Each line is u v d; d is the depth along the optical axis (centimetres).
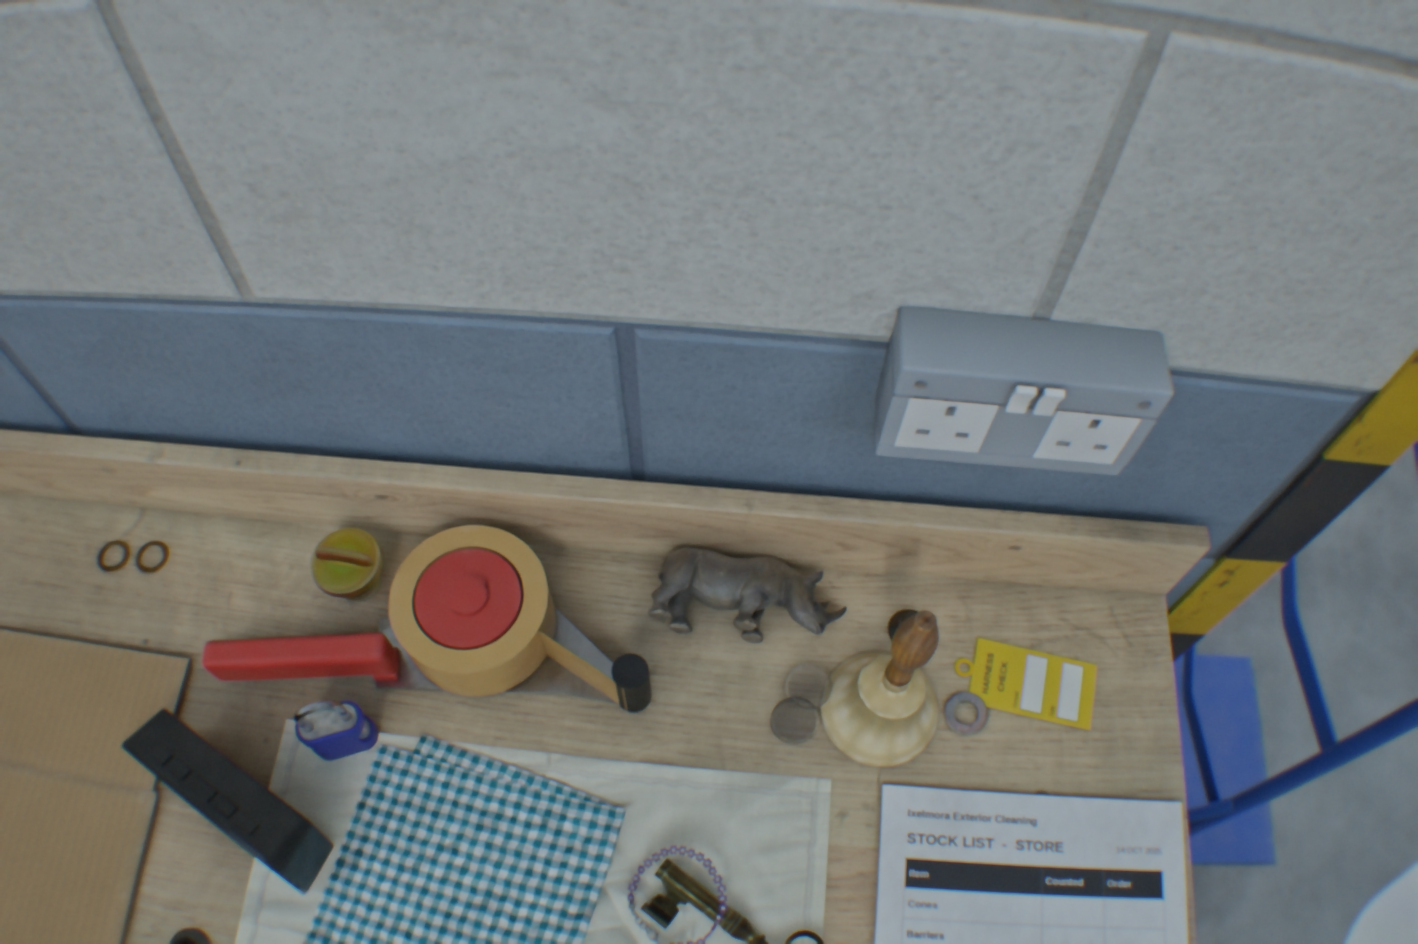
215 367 64.2
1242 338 51.9
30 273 56.6
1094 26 37.2
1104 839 63.3
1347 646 163.9
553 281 54.1
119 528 75.8
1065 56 38.5
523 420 66.5
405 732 68.0
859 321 54.7
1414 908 139.8
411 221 50.8
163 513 76.5
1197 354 53.6
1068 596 72.9
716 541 71.6
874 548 70.3
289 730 67.8
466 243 52.0
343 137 46.0
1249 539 70.2
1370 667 161.8
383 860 63.0
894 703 63.2
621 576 73.9
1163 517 69.6
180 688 68.5
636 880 62.4
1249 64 37.1
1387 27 34.3
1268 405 56.9
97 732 66.7
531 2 38.9
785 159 45.2
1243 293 48.9
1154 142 41.5
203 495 73.5
